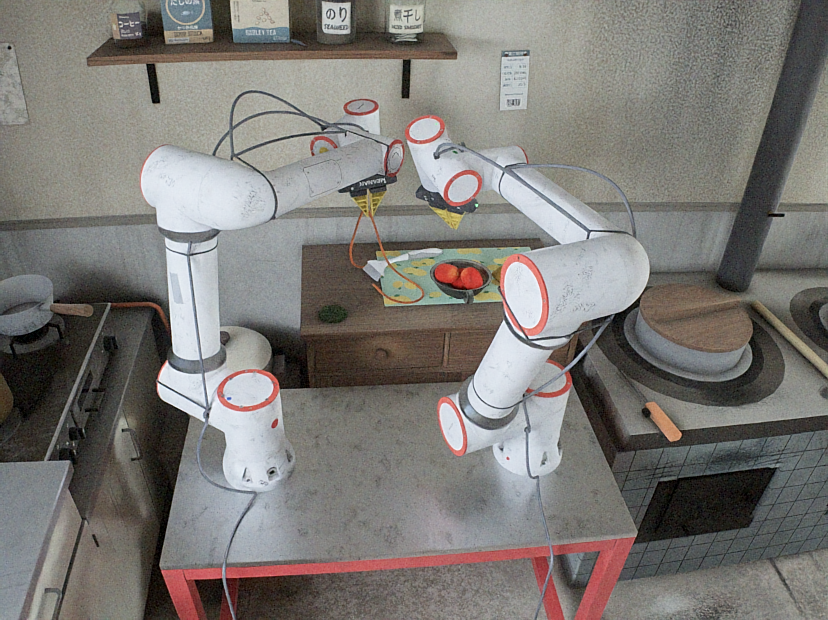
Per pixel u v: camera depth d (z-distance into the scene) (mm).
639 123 1814
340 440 1409
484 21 1598
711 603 1854
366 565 1199
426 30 1593
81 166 1667
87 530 1294
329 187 1182
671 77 1743
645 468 1598
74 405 1416
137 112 1609
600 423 1640
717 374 1700
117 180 1705
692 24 1661
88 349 1533
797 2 1652
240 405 1180
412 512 1262
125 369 1683
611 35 1656
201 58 1372
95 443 1466
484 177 1214
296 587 1862
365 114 1412
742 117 1840
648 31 1660
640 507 1695
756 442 1607
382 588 1874
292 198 1091
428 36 1557
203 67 1569
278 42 1454
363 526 1230
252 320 2029
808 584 1902
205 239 1118
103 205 1740
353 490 1299
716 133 1861
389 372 1668
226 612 1641
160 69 1556
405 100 1692
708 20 1659
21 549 1026
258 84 1615
